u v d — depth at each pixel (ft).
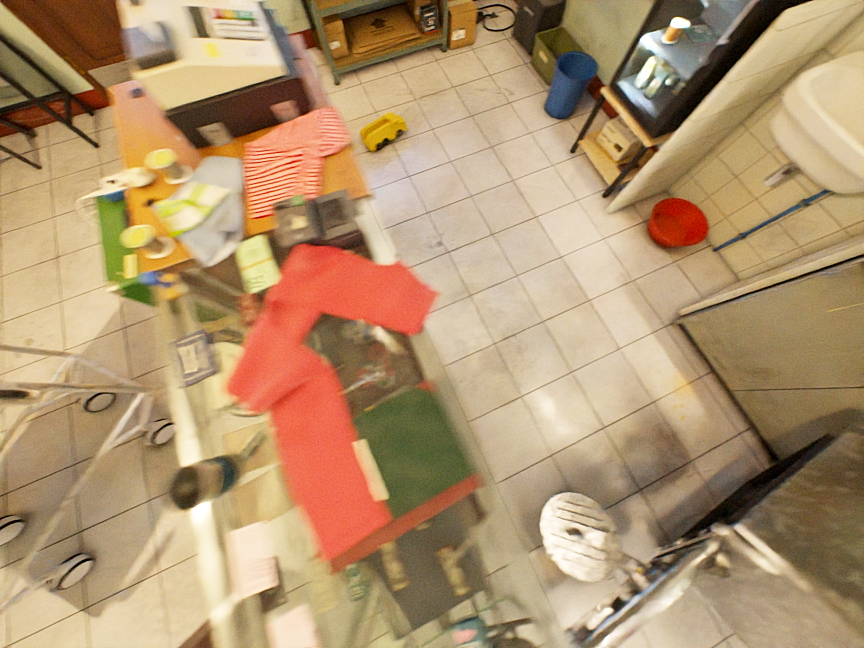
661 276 5.384
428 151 6.198
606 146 5.712
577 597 3.984
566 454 4.503
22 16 5.044
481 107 6.567
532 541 4.170
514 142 6.282
